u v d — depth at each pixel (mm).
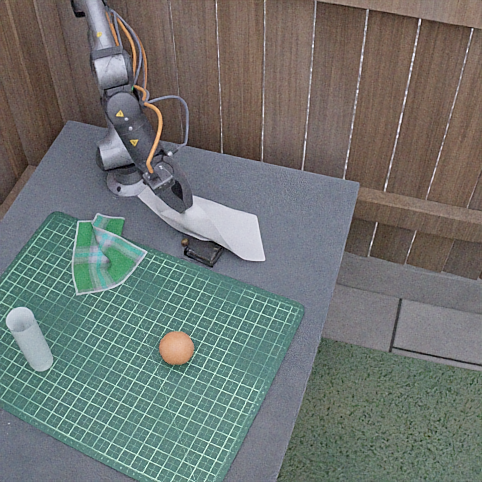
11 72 1616
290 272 1315
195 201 1442
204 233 1348
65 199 1519
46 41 1659
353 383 1739
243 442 1061
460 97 1391
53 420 1120
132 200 1499
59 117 1801
